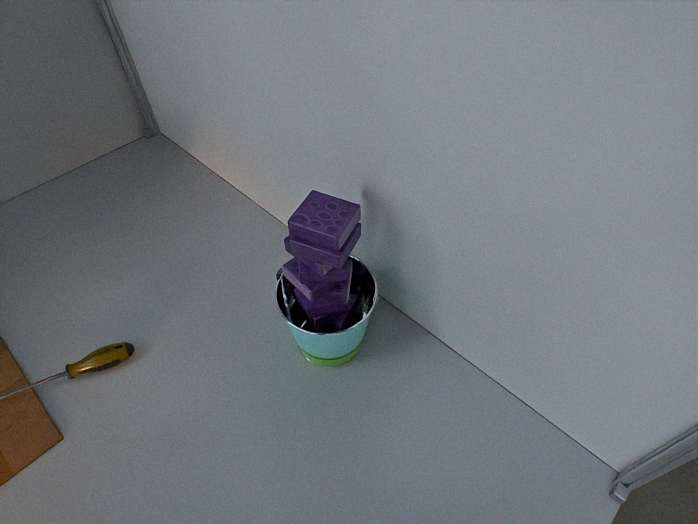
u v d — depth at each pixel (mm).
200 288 871
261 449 674
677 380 484
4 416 705
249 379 747
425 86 498
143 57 1005
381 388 735
